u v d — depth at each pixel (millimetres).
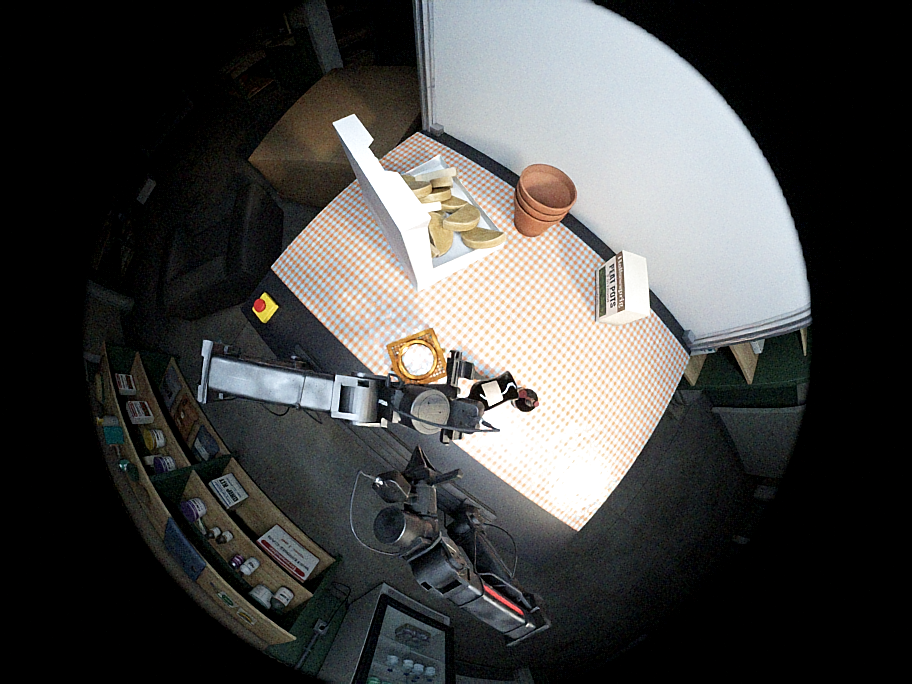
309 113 1234
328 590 1324
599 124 472
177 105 1592
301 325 781
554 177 656
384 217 583
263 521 1306
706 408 1520
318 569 1267
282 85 1967
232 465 1356
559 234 826
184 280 1152
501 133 726
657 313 795
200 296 1244
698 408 1521
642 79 273
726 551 1218
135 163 1539
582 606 1294
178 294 1153
